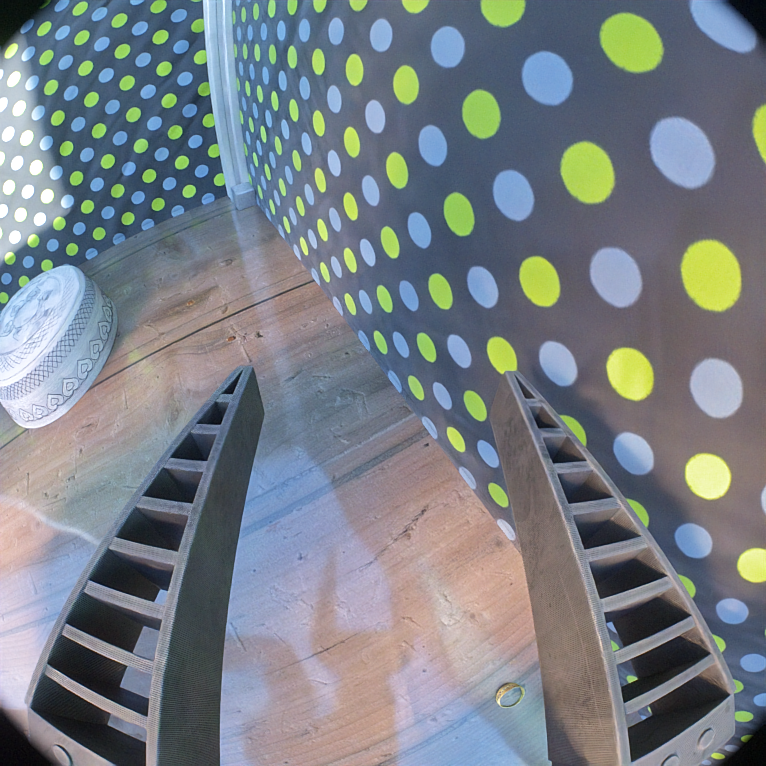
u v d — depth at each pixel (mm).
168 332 320
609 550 54
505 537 242
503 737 156
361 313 298
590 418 133
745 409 69
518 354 158
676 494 103
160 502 58
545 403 85
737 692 61
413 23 101
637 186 76
